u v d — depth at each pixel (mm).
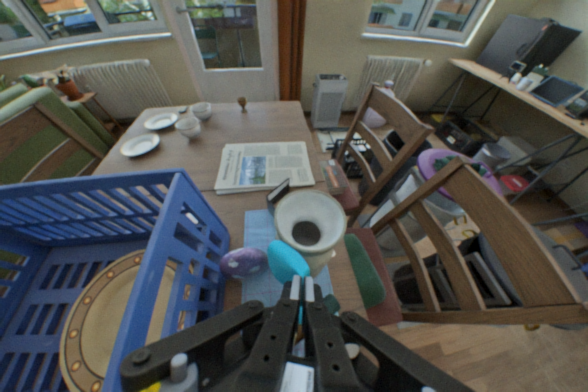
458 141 1831
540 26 1161
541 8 1380
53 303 295
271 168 547
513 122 1794
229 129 696
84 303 266
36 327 271
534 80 1235
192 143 634
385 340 67
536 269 270
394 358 59
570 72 1292
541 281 260
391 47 1707
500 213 334
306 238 407
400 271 983
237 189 498
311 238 403
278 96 2011
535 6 1418
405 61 1749
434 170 684
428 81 2047
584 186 1305
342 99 1800
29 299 292
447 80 2053
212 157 588
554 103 1086
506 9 1450
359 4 1401
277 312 82
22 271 297
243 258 254
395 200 853
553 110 1072
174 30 1383
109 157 577
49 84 1418
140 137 626
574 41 1228
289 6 1255
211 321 71
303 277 132
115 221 302
